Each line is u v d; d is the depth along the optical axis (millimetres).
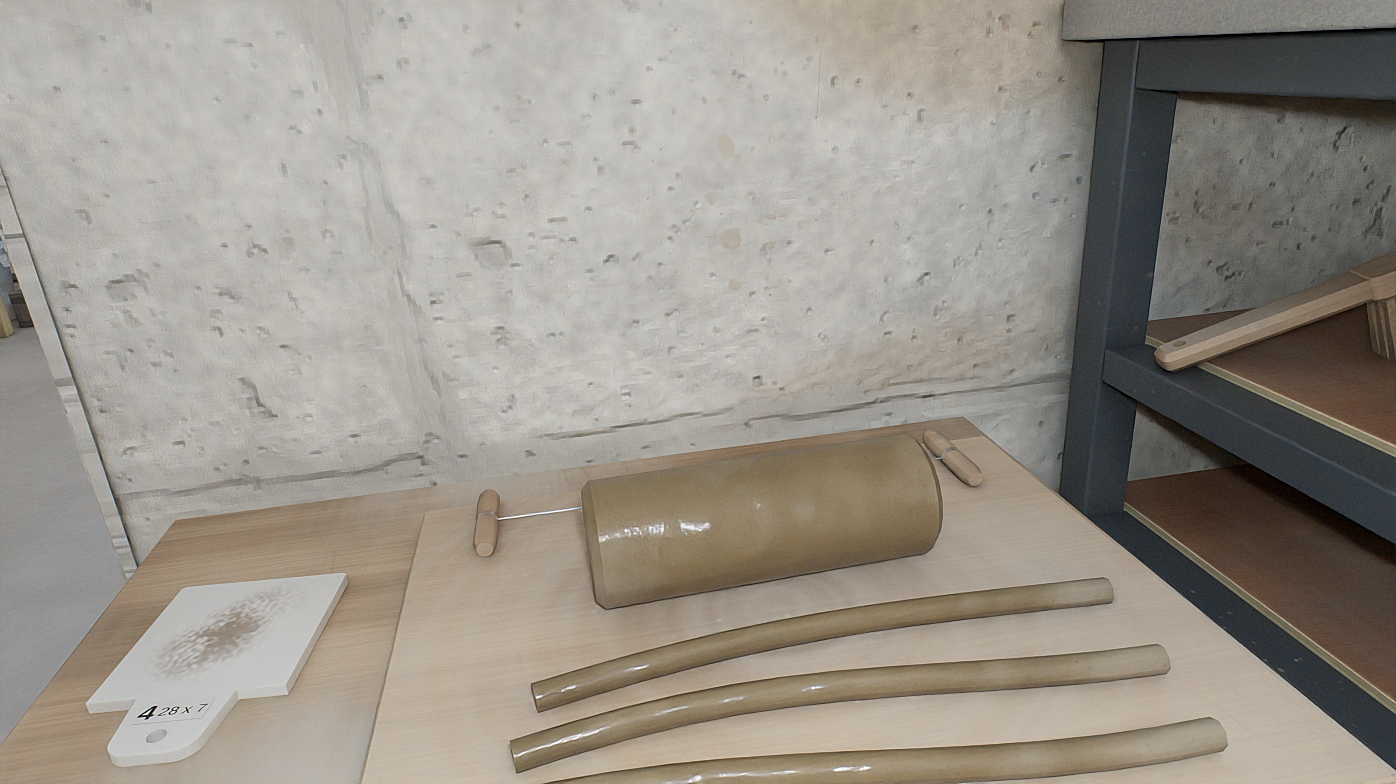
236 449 599
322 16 518
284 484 616
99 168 524
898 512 416
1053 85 611
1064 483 692
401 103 539
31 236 530
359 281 574
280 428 600
